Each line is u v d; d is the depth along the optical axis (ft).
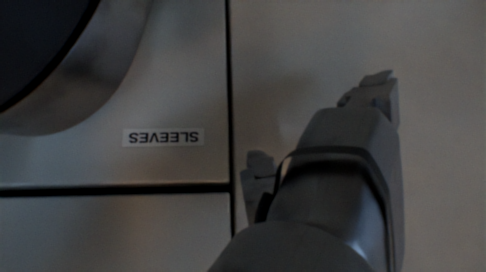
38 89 0.474
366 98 0.651
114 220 1.136
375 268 0.432
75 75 0.503
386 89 0.682
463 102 1.328
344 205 0.438
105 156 1.208
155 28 1.394
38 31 0.443
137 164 1.203
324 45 1.394
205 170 1.204
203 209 1.158
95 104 0.562
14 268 1.077
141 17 0.600
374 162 0.463
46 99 0.494
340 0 1.474
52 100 0.502
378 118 0.547
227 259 0.377
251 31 1.405
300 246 0.370
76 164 1.195
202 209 1.158
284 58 1.367
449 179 1.222
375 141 0.504
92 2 0.524
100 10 0.514
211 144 1.236
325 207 0.440
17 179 1.171
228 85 1.437
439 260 1.128
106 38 0.528
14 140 1.217
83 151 1.212
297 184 0.478
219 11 1.433
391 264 0.499
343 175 0.462
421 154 1.250
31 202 1.147
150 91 1.299
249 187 0.630
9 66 0.436
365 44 1.402
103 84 0.550
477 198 1.203
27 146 1.211
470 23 1.456
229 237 1.132
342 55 1.381
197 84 1.316
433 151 1.256
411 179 1.218
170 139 1.236
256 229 0.412
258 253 0.366
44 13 0.445
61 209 1.143
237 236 0.425
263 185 0.628
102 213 1.143
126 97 1.287
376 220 0.446
